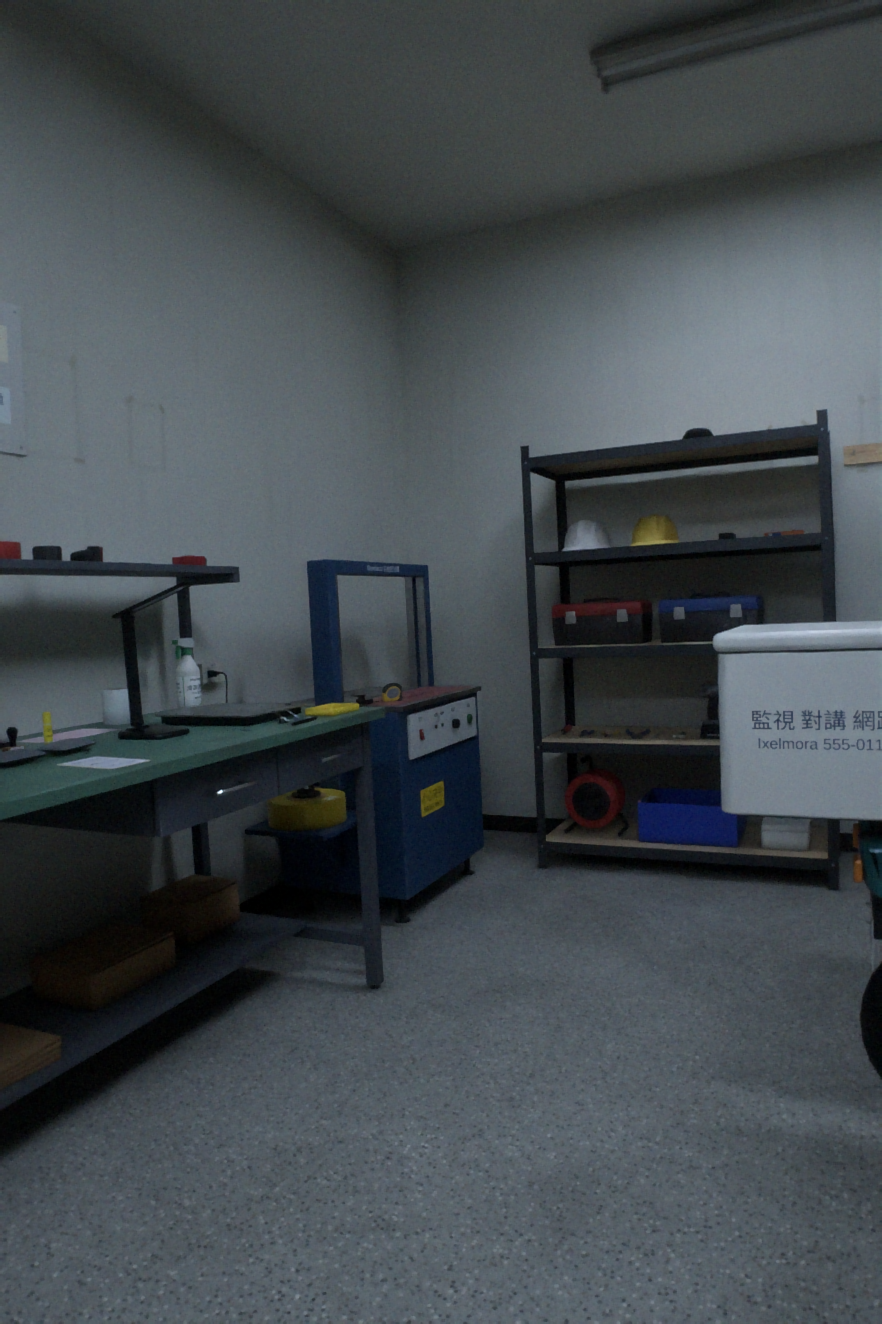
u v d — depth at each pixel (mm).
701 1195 1601
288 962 2848
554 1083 2034
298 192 3663
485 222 4170
